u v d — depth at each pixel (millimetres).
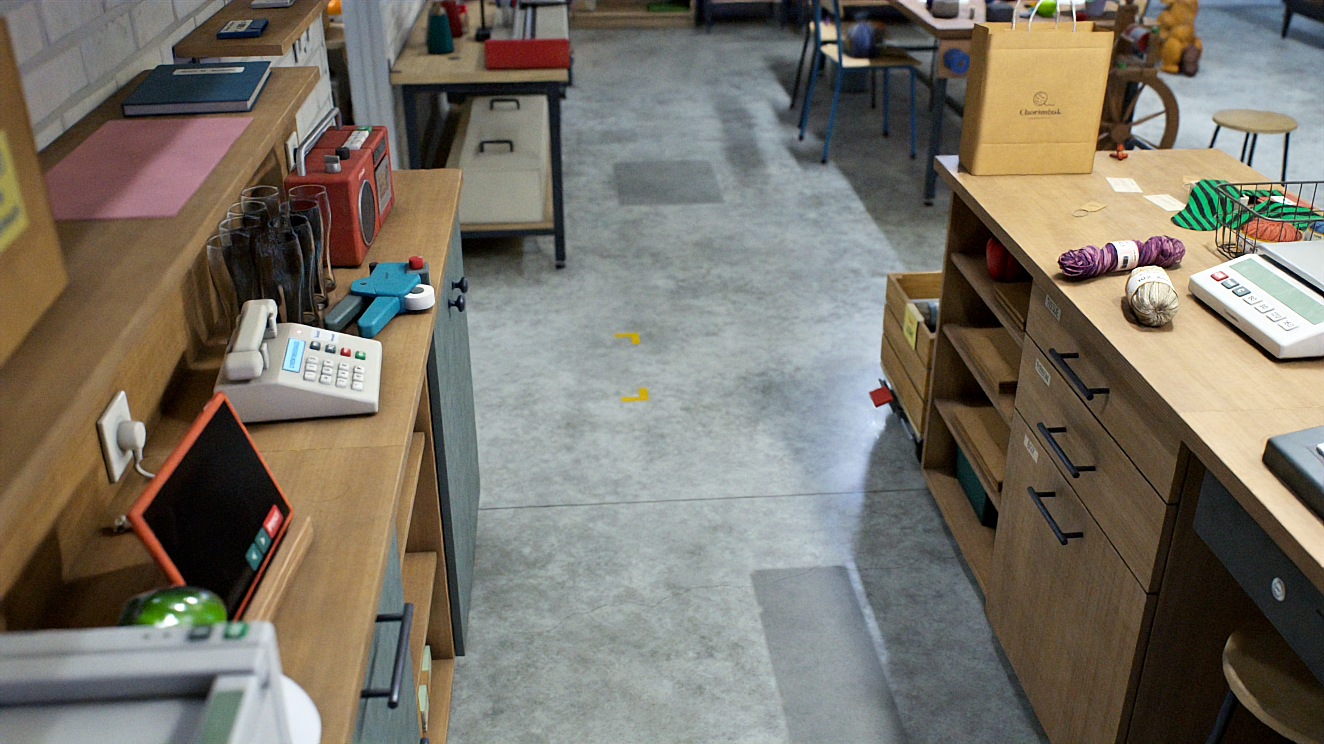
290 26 1972
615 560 2908
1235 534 1560
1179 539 1801
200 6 2010
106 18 1591
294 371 1672
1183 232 2314
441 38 4376
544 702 2476
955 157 2741
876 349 3924
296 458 1585
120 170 1294
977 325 2895
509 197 4412
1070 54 2515
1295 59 7544
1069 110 2568
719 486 3198
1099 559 2009
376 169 2393
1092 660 2052
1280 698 1671
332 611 1303
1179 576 1832
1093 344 2000
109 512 1474
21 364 889
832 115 5587
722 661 2585
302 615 1298
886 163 5679
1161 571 1828
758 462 3305
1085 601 2072
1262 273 1968
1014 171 2623
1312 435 1545
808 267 4545
